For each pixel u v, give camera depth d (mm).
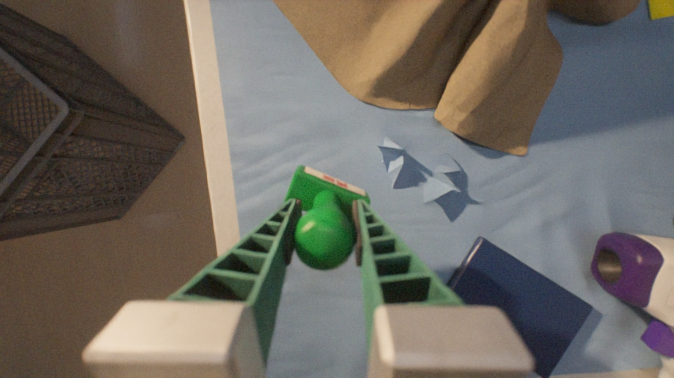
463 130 176
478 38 154
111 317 914
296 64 189
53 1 890
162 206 908
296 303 193
